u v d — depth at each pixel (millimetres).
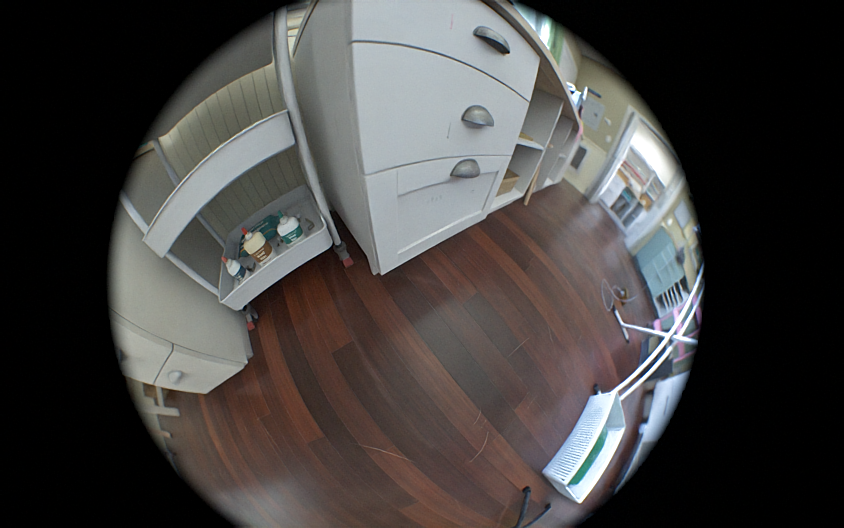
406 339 452
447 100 144
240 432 211
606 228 1012
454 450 285
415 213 347
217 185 119
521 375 386
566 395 318
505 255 611
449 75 103
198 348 154
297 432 282
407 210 324
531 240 671
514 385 373
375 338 451
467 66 89
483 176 371
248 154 130
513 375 390
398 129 163
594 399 244
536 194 961
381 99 115
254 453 183
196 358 136
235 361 274
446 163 262
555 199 998
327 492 172
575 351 399
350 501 164
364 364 413
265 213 468
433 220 409
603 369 323
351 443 292
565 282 559
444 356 429
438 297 516
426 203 340
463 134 216
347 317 477
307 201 546
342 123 155
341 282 533
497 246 632
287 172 457
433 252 600
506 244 642
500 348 435
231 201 352
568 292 532
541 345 429
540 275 571
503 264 588
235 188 334
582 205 1135
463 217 491
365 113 123
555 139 529
